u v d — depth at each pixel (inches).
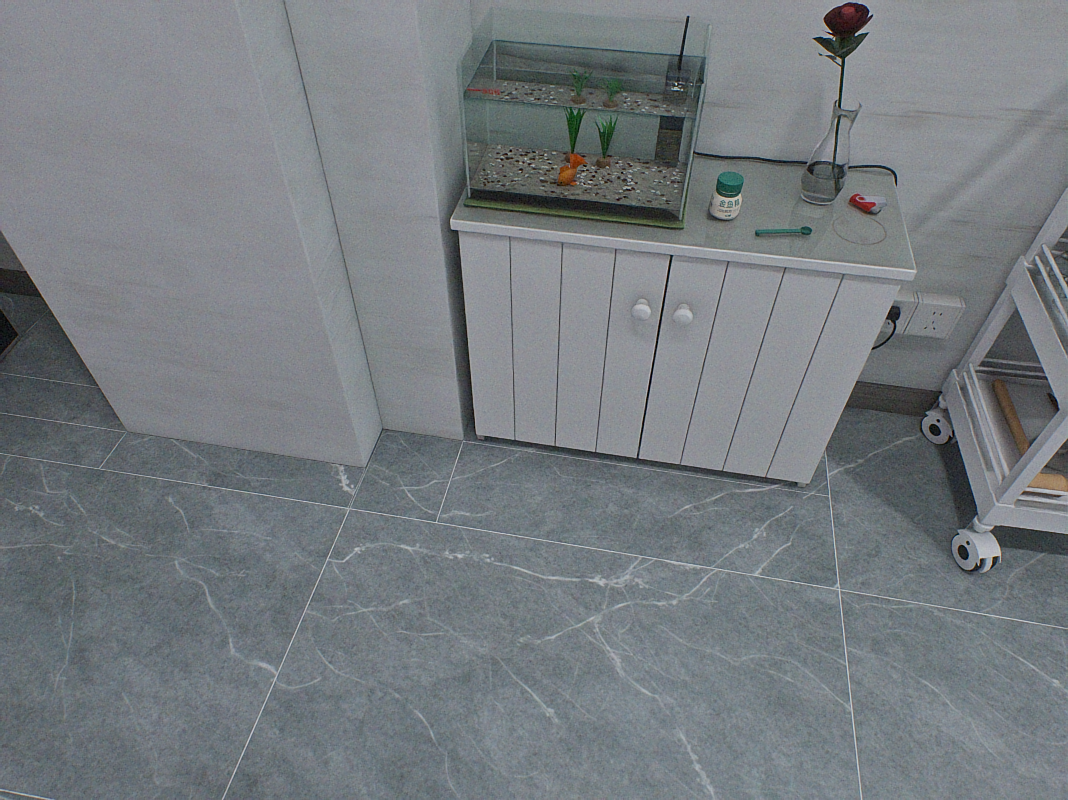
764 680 51.75
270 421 61.52
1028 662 52.84
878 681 51.79
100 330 56.96
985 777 47.78
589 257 48.93
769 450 59.28
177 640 53.55
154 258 50.34
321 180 48.15
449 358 58.68
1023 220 53.55
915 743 49.08
